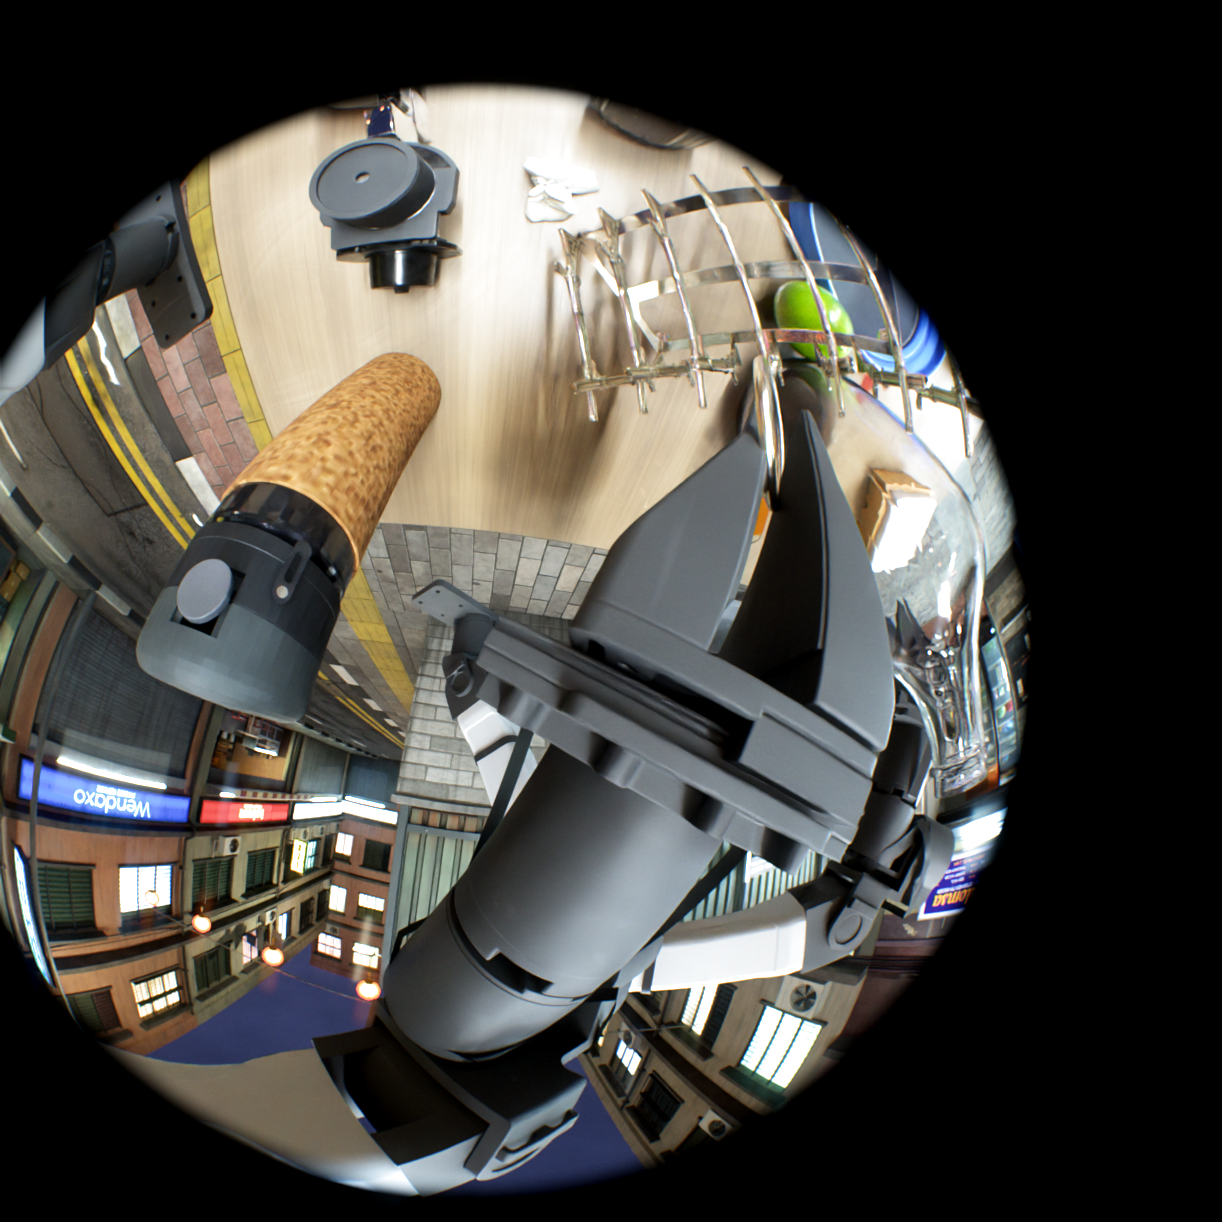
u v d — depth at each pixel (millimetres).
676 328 108
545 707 56
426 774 1382
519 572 1491
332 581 101
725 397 137
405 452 141
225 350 517
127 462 788
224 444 866
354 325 133
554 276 99
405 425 135
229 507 74
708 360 57
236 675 63
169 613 56
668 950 134
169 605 57
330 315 123
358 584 1729
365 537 116
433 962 55
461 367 165
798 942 68
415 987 52
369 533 121
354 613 2034
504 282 107
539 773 74
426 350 154
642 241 62
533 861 57
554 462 228
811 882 108
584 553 1311
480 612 430
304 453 89
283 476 82
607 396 169
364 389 117
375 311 125
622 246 70
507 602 1730
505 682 60
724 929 120
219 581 61
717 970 100
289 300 105
